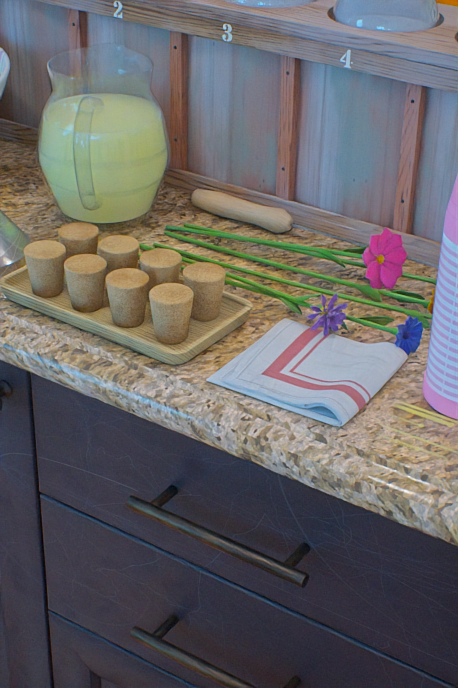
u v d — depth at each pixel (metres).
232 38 1.125
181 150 1.225
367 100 1.083
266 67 1.134
